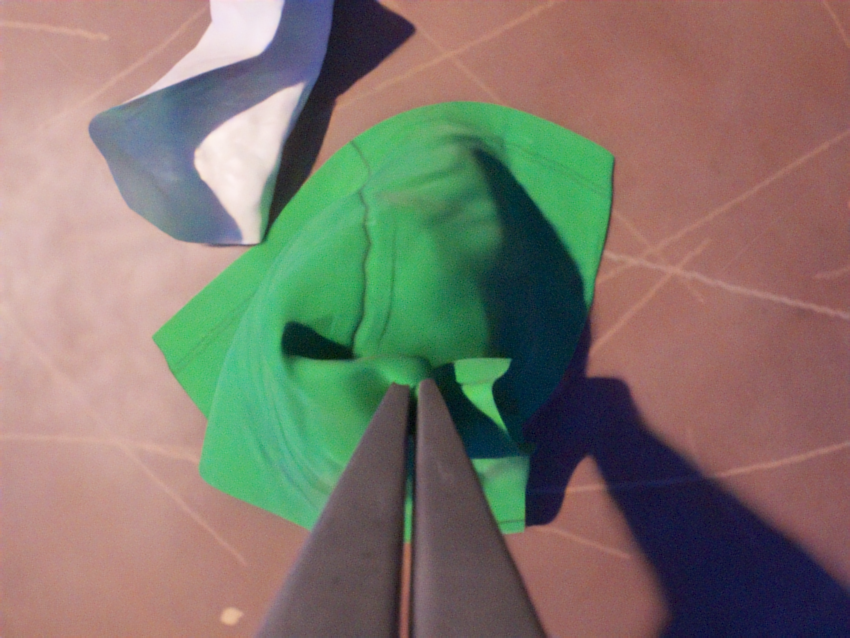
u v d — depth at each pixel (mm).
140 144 209
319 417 135
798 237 236
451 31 236
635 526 233
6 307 231
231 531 231
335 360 132
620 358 234
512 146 232
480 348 164
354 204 155
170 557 230
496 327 169
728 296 235
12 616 229
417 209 155
